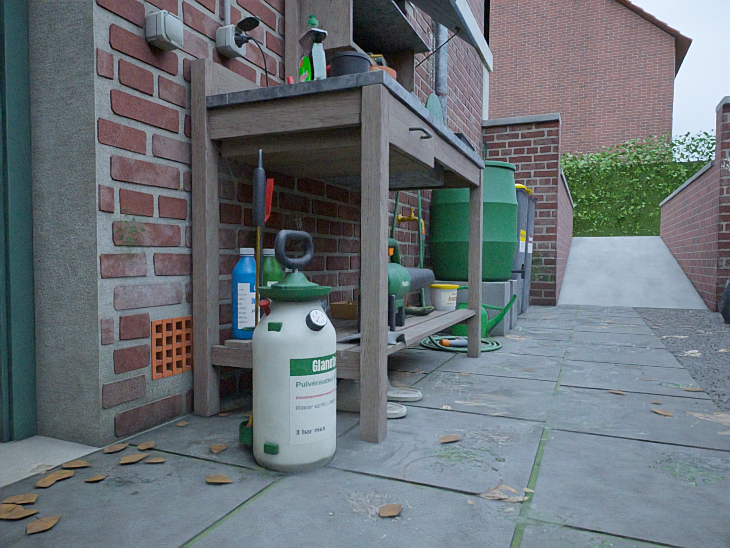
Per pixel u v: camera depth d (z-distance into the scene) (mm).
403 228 3002
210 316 1397
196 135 1378
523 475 1032
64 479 1004
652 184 9243
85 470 1047
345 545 777
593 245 7663
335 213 2199
